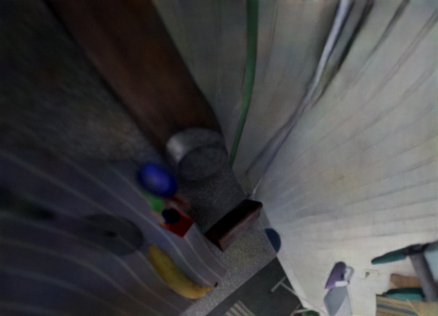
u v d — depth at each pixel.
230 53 0.274
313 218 0.907
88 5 0.106
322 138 0.543
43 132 0.136
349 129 0.458
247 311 1.310
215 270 0.290
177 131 0.136
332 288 0.857
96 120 0.151
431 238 0.513
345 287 1.049
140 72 0.114
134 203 0.176
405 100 0.338
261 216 1.266
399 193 0.499
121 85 0.119
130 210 0.173
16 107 0.132
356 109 0.405
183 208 0.232
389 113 0.367
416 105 0.333
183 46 0.247
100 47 0.111
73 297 0.145
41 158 0.134
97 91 0.154
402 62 0.319
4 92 0.131
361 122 0.421
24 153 0.130
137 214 0.180
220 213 0.287
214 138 0.164
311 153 0.624
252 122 0.486
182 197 0.228
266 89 0.369
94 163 0.149
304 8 0.286
